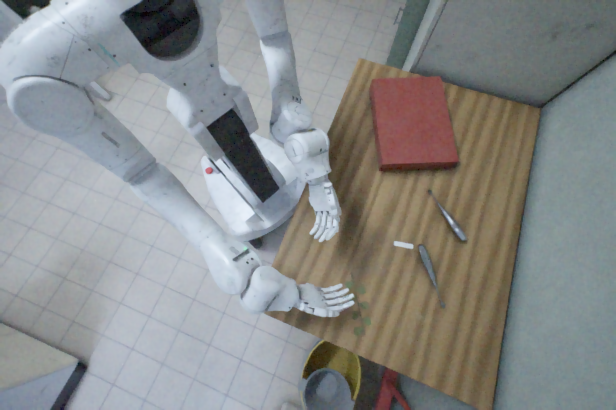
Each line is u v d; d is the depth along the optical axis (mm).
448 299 773
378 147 886
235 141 869
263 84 2046
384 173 894
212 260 599
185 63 529
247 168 1028
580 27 717
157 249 1693
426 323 756
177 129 1950
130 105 2023
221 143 836
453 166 894
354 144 928
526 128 929
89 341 1547
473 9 762
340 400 1238
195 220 616
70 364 1384
